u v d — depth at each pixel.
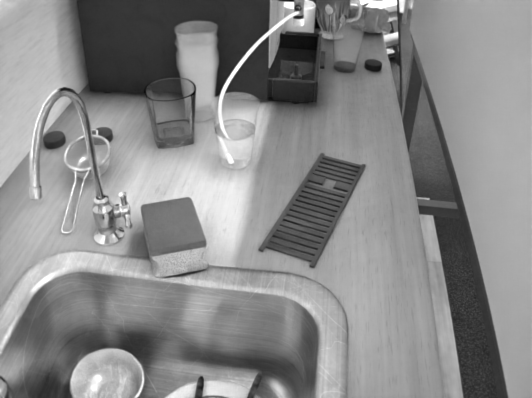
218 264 0.614
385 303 0.571
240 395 0.623
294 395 0.626
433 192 2.273
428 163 2.456
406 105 1.608
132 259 0.610
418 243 0.650
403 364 0.507
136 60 0.900
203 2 0.823
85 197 0.707
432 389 0.483
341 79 1.025
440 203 1.850
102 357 0.637
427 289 0.588
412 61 1.518
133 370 0.633
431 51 1.169
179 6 0.831
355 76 1.039
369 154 0.810
